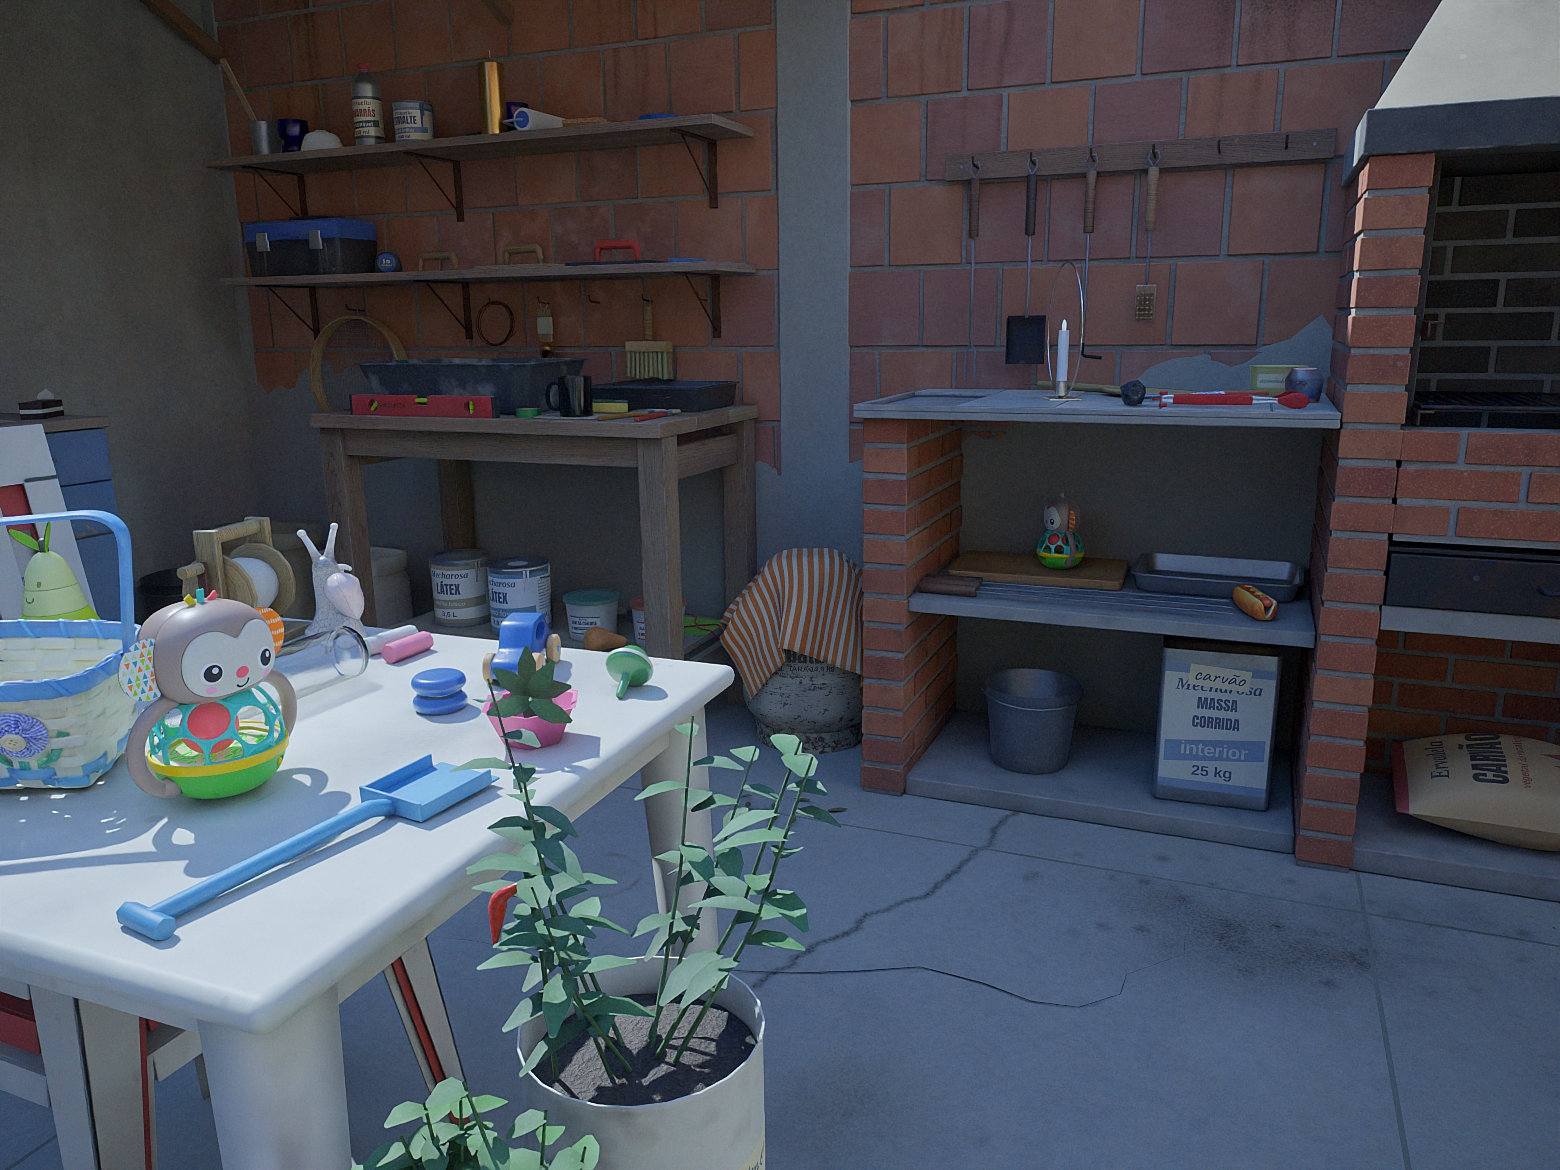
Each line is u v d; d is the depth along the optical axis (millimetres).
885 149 2800
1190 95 2511
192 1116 1580
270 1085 700
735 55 2902
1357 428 2038
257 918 742
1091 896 2144
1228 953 1947
